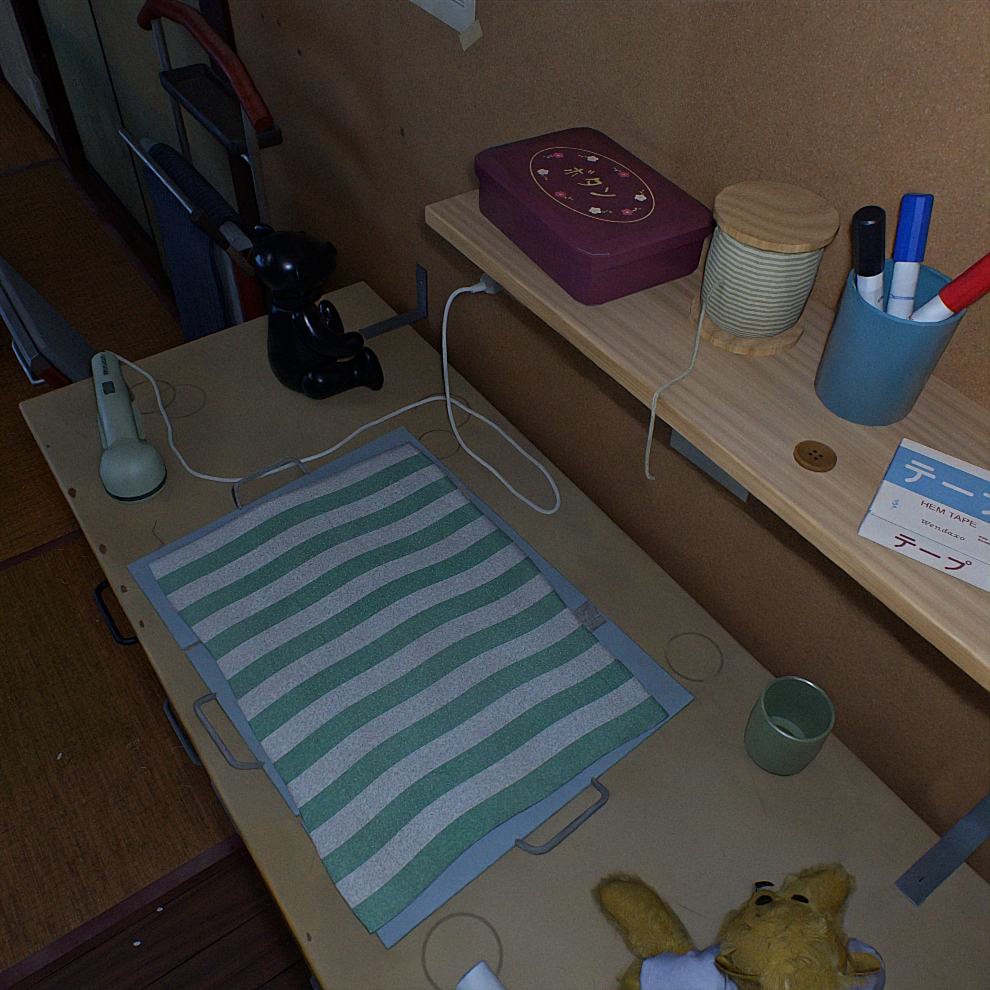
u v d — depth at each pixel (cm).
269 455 107.2
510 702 84.7
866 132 59.9
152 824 156.7
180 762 164.8
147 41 186.0
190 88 134.5
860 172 61.5
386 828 76.0
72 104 292.3
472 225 74.2
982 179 54.8
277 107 140.8
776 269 58.8
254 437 109.2
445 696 84.9
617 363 62.6
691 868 75.4
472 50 92.4
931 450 54.2
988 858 78.7
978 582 49.5
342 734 81.8
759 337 63.6
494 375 117.9
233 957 142.5
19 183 305.1
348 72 116.6
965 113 53.9
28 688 174.2
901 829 78.3
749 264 59.2
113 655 179.8
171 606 91.3
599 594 94.7
